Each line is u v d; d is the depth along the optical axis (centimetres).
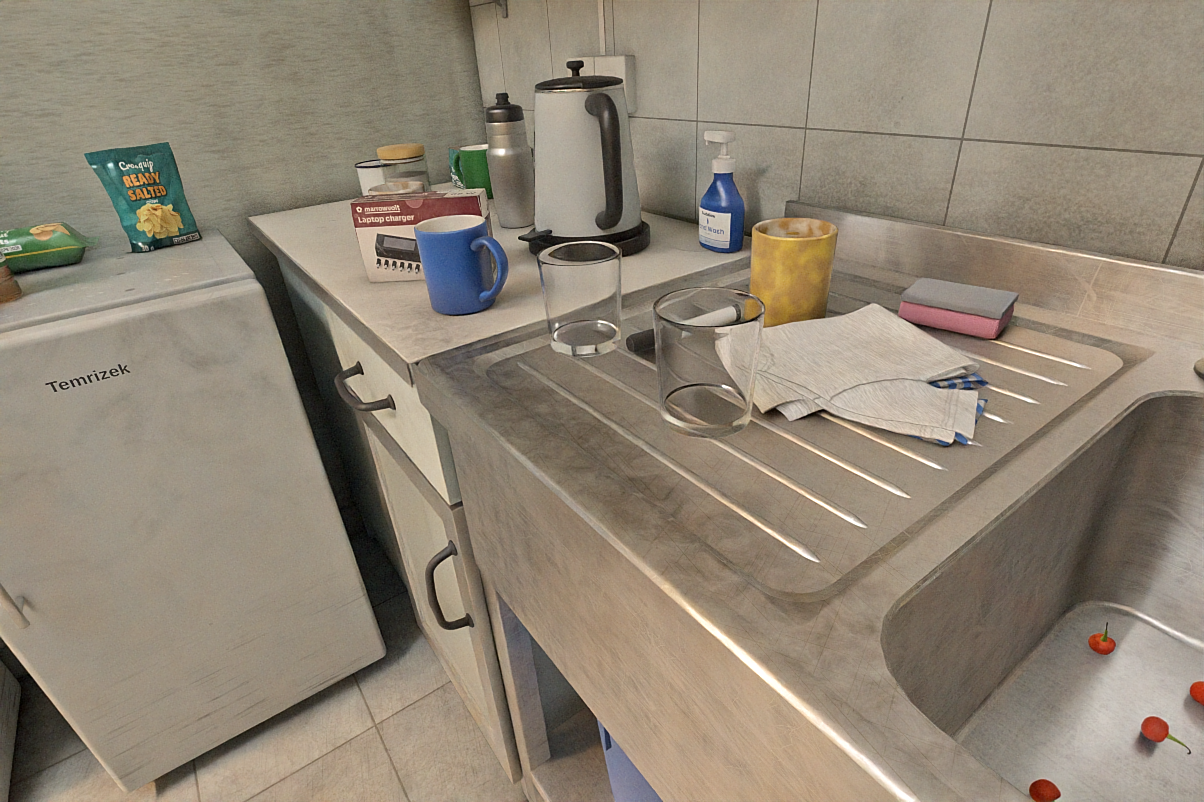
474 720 119.7
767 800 33.2
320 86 126.4
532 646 88.7
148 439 88.0
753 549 36.4
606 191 77.3
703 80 90.5
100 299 85.8
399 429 79.4
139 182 103.5
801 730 27.4
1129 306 56.4
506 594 62.3
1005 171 63.0
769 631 30.5
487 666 85.0
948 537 35.4
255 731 120.3
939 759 24.7
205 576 100.2
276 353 93.7
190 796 110.1
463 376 56.9
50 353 78.0
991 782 23.8
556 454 45.0
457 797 107.4
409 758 113.9
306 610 113.4
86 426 83.1
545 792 87.9
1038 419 46.4
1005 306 57.0
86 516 87.1
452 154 137.6
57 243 99.8
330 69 126.3
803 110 79.1
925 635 35.4
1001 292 60.0
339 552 112.9
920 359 51.8
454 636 102.1
